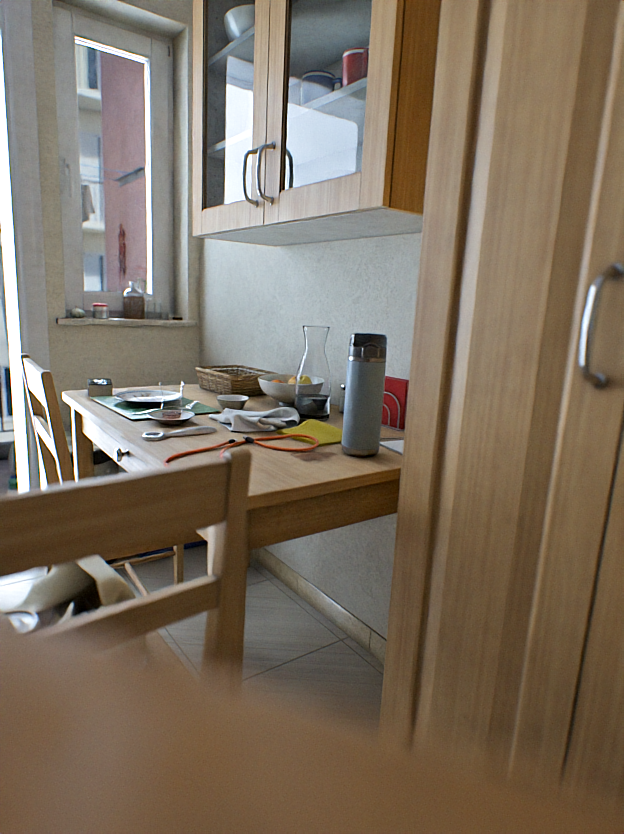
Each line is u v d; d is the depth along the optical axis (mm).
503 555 792
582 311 668
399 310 1482
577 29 646
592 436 670
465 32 769
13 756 92
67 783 87
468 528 839
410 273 1438
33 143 1999
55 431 1265
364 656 1680
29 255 2057
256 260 2067
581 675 708
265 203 1390
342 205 1148
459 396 835
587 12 635
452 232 816
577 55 648
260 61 1355
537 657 759
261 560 2212
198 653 1656
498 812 86
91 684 110
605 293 644
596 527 676
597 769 701
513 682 802
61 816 82
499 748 831
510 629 795
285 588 2055
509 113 726
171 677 113
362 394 1100
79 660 117
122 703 105
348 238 1594
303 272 1827
